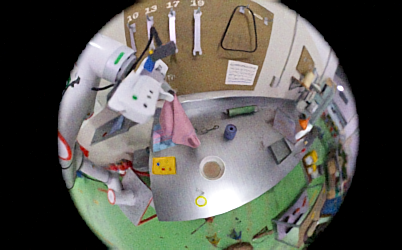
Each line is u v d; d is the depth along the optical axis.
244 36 0.231
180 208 0.291
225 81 0.496
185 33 0.196
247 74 0.467
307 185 0.841
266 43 0.248
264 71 0.465
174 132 0.287
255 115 0.638
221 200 0.323
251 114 0.640
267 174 0.385
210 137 0.508
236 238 0.505
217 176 0.371
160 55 0.085
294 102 0.897
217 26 0.183
